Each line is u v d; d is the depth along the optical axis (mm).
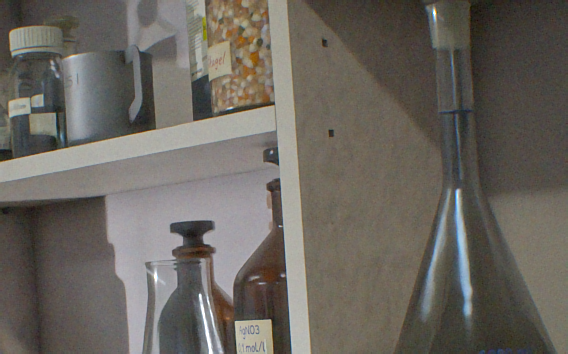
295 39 1000
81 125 1210
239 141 1063
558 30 1067
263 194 1304
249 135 1030
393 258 1052
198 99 1205
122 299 1458
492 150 1116
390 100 1061
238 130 1037
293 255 999
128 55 1198
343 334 1012
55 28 1286
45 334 1557
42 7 1545
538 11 1080
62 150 1193
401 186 1063
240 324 1073
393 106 1063
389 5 1068
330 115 1018
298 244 995
